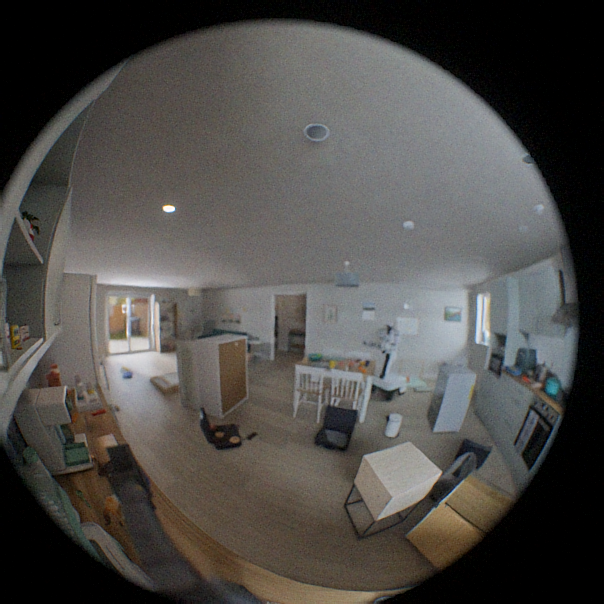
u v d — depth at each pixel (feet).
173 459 4.519
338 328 15.547
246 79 0.746
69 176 0.794
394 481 2.016
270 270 11.692
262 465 4.943
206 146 1.899
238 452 5.536
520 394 1.918
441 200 2.392
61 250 1.758
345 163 2.281
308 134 1.721
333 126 1.503
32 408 0.508
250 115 1.379
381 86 0.567
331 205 3.796
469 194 1.717
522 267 2.761
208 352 7.764
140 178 2.235
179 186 2.854
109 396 7.338
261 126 1.604
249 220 4.802
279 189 3.298
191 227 4.971
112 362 12.968
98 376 3.518
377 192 2.929
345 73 0.537
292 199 3.682
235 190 3.293
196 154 2.040
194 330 23.872
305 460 5.196
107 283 13.210
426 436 5.133
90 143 0.772
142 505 0.369
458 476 1.818
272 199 3.707
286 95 1.034
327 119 1.388
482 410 4.402
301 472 4.606
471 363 8.871
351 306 14.908
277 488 3.920
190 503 2.891
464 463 1.933
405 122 1.006
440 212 2.831
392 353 9.387
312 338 16.814
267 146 2.039
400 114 0.905
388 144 1.565
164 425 6.387
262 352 19.746
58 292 2.048
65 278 2.591
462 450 2.831
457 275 7.531
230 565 0.480
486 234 2.632
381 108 0.936
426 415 6.681
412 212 3.291
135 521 0.247
